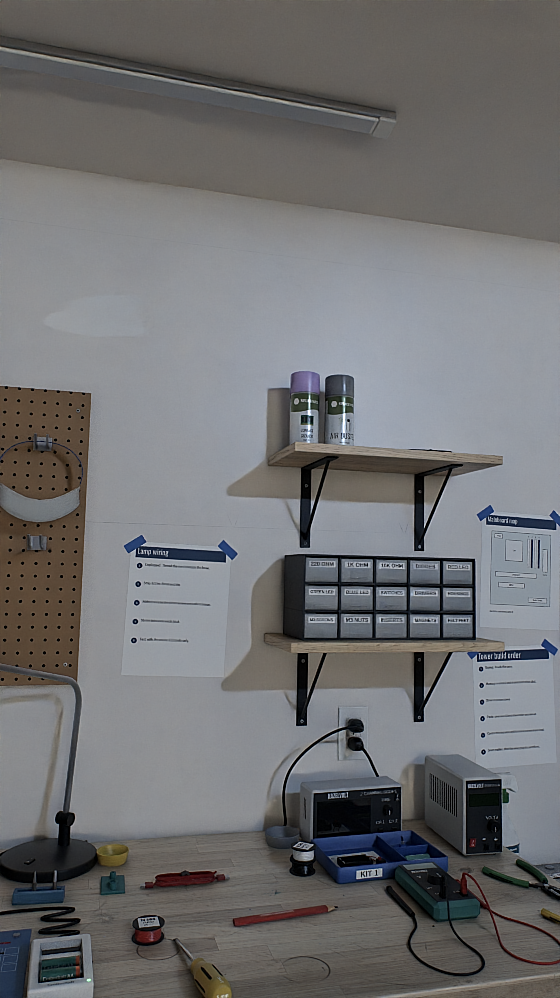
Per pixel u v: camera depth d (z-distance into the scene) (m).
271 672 1.633
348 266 1.772
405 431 1.771
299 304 1.731
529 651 1.801
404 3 1.237
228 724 1.598
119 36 1.291
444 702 1.732
